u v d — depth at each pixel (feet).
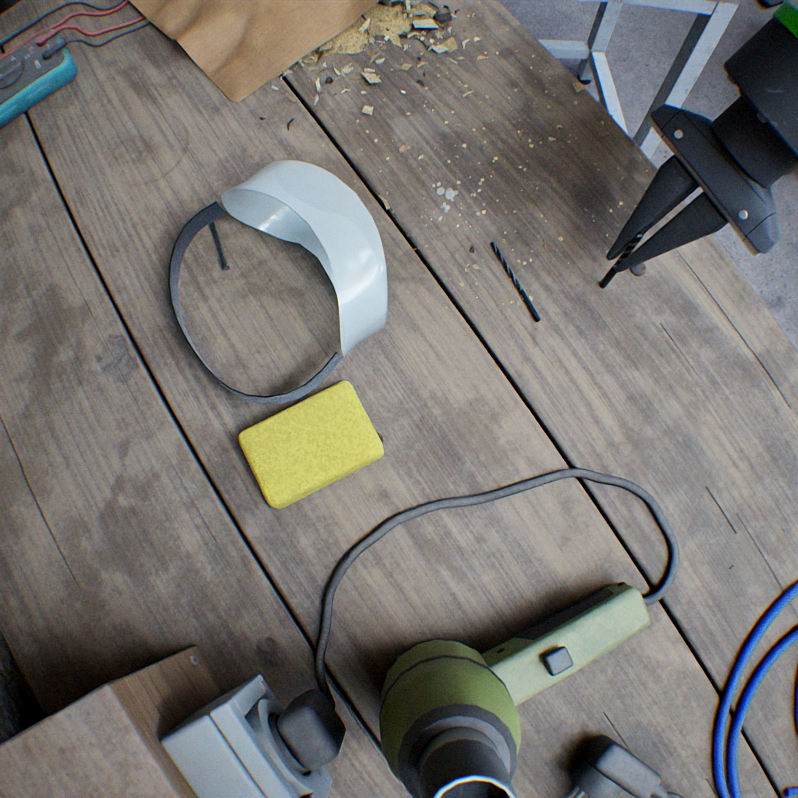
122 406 1.592
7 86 1.719
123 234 1.701
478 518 1.529
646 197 1.352
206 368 1.544
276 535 1.522
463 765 0.741
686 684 1.431
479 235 1.686
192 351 1.623
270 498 1.452
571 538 1.516
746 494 1.531
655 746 1.398
